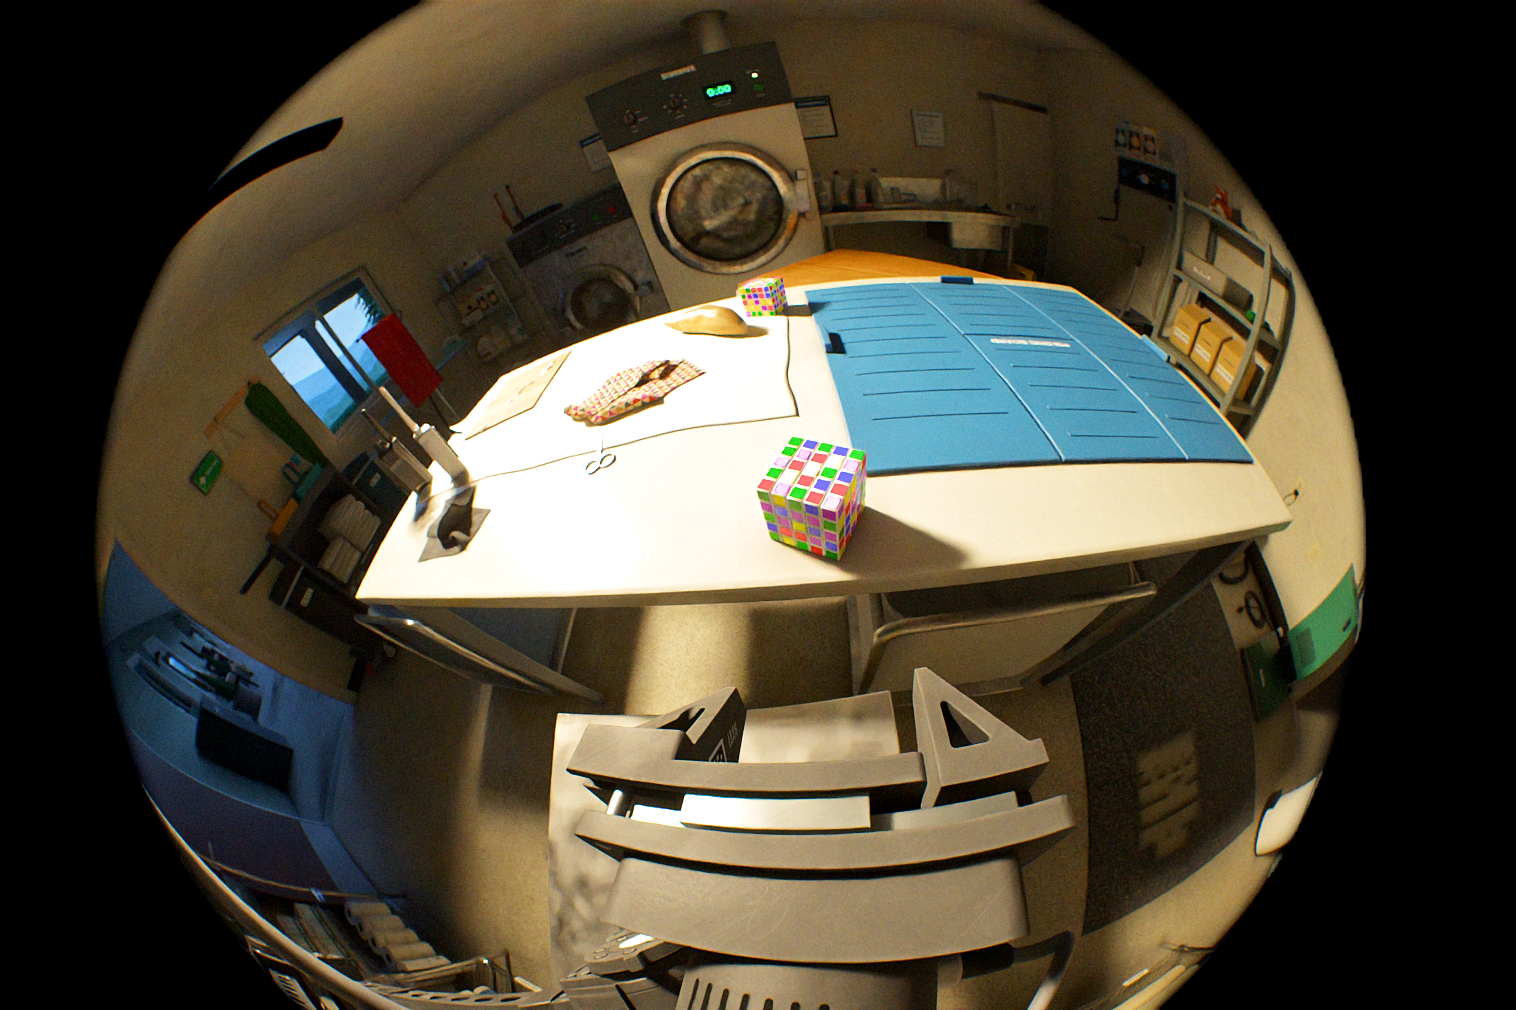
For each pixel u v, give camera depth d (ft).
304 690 5.774
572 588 1.113
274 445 3.500
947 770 0.247
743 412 1.405
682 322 2.005
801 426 1.277
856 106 3.742
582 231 4.725
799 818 0.197
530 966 2.000
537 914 2.460
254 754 3.266
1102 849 1.531
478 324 7.733
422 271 6.350
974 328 1.432
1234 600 1.928
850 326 1.648
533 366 2.745
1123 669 2.419
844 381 1.354
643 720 1.178
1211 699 1.623
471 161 4.337
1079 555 0.731
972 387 1.163
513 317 8.153
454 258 6.593
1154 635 2.408
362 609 4.895
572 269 5.366
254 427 2.906
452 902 2.514
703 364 1.762
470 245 6.386
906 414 1.154
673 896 0.165
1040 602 1.214
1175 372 0.928
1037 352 1.223
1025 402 1.060
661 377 1.756
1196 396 0.807
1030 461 0.921
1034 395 1.069
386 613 2.958
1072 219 3.897
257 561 3.221
